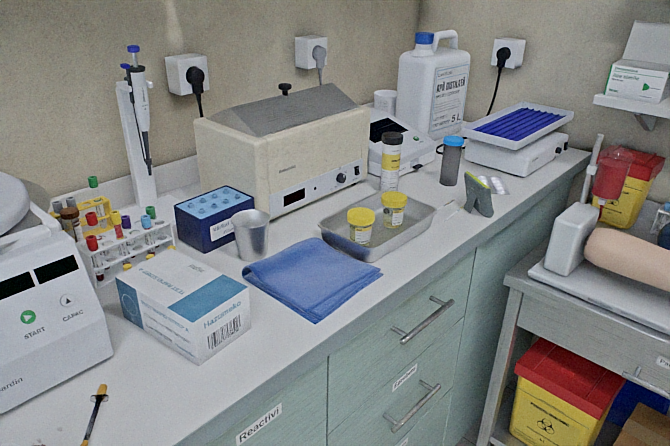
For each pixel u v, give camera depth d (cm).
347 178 116.7
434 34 141.7
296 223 105.3
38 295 62.0
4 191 68.5
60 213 90.8
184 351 70.5
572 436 125.5
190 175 120.7
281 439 81.6
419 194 118.2
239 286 73.2
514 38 148.5
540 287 111.0
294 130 100.3
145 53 104.9
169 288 72.5
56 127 97.2
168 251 81.1
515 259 136.1
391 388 105.9
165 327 71.3
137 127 97.7
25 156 94.9
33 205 70.1
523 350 174.5
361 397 97.2
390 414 110.0
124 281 73.9
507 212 111.0
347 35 145.7
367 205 107.4
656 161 126.7
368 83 159.5
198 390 66.1
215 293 71.7
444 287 108.3
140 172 104.6
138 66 93.2
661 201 136.6
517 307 118.8
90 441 59.2
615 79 117.0
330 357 84.1
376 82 162.2
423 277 91.5
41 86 92.9
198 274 75.6
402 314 98.1
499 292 135.6
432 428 133.0
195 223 92.6
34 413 62.6
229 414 64.3
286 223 105.3
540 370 126.7
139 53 104.0
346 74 150.9
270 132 97.9
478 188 105.9
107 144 105.5
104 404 63.9
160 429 60.8
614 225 134.8
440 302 103.0
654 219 130.7
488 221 107.2
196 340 67.7
